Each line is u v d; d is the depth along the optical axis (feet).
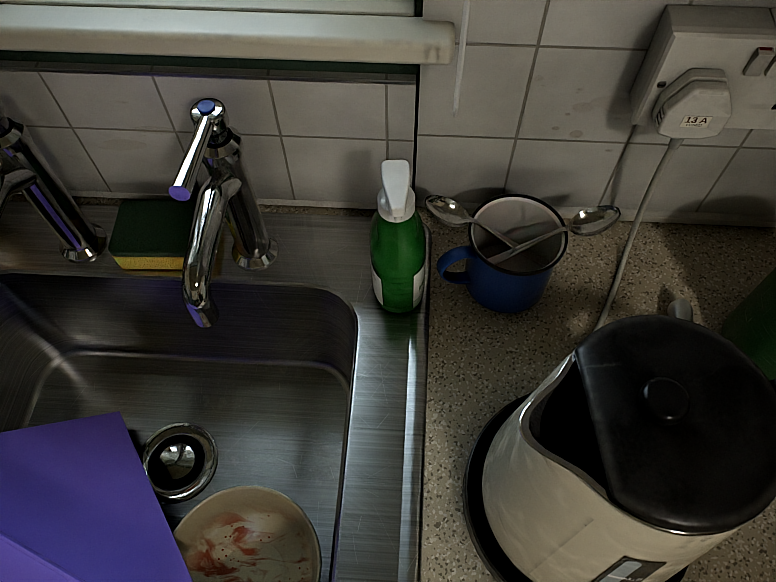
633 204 2.091
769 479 1.005
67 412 2.375
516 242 2.075
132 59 1.732
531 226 1.973
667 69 1.478
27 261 2.089
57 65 1.747
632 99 1.658
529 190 2.062
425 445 1.766
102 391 2.417
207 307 1.543
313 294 2.072
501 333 1.944
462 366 1.888
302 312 2.169
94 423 2.201
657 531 1.009
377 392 1.840
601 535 1.106
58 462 2.021
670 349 1.112
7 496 1.866
